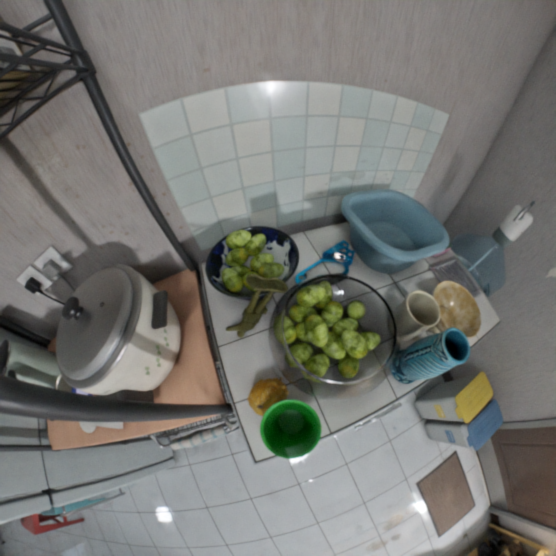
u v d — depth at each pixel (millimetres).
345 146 350
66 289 330
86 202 219
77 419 68
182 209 354
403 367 324
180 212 359
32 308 280
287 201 449
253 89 195
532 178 289
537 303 447
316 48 140
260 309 357
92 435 290
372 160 401
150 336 275
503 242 414
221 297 447
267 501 845
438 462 897
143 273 446
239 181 355
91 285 244
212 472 906
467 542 551
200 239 446
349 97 240
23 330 270
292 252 406
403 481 870
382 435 1004
